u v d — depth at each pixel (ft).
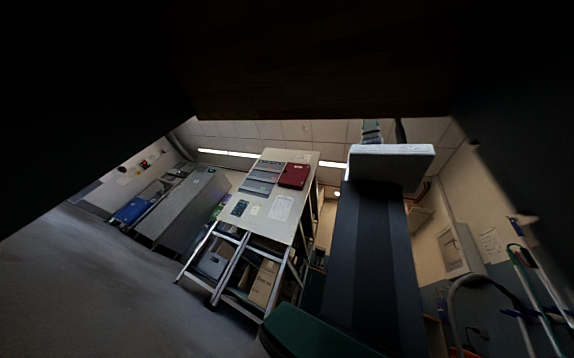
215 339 2.424
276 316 1.328
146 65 1.859
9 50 1.154
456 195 6.600
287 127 9.665
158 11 1.612
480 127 0.913
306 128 9.057
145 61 1.846
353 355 0.871
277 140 10.793
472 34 0.979
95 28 1.488
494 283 4.276
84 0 1.417
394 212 2.304
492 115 0.849
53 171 1.375
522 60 0.745
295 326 1.114
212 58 1.738
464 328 5.386
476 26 0.954
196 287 5.360
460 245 5.458
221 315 3.774
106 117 1.616
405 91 1.289
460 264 5.621
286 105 1.789
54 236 3.145
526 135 0.674
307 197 5.848
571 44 0.586
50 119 1.331
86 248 3.413
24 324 1.151
